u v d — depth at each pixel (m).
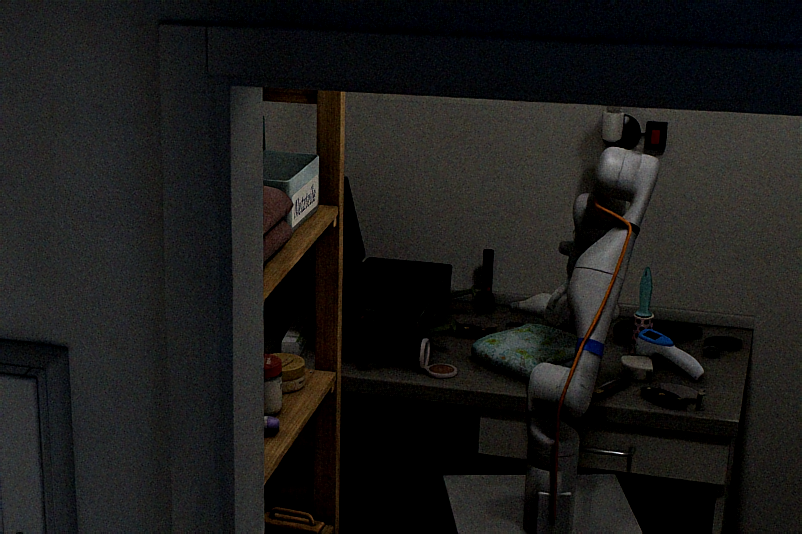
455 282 4.154
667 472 3.581
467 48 1.513
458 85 1.528
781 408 3.963
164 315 1.747
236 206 1.699
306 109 4.136
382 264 4.143
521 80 1.505
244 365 1.785
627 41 1.465
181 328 1.726
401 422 4.347
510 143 3.977
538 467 3.210
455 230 4.105
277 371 2.992
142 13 1.635
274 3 1.581
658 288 3.970
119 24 1.648
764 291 3.880
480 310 4.074
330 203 3.074
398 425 4.353
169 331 1.733
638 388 3.640
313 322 4.019
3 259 1.796
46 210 1.754
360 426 4.396
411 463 4.379
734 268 3.887
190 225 1.680
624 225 3.161
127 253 1.737
